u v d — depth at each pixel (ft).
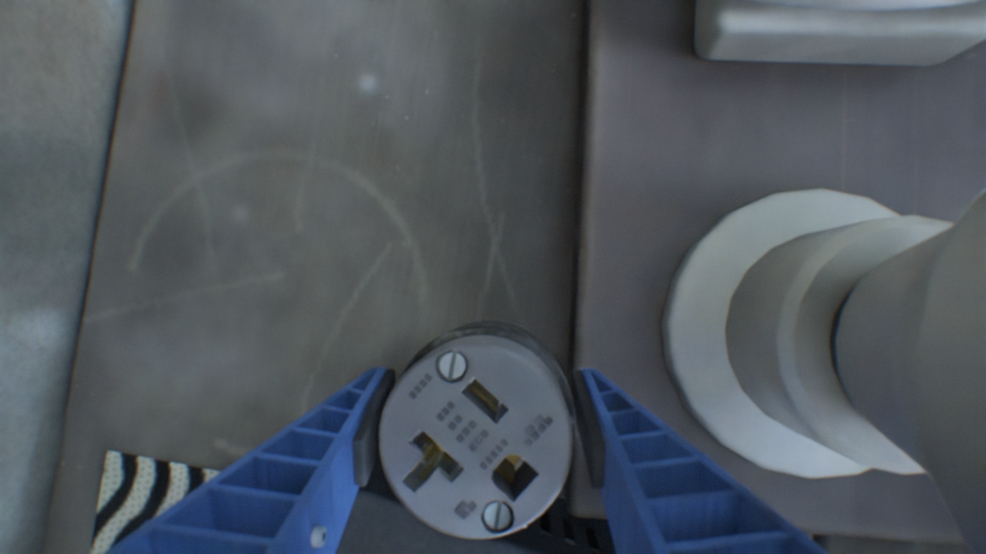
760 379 0.397
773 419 0.440
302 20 0.597
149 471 0.591
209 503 0.271
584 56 0.550
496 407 0.368
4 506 0.563
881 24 0.427
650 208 0.502
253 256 0.594
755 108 0.499
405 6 0.592
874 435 0.349
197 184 0.599
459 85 0.587
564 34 0.582
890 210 0.466
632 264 0.502
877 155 0.492
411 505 0.345
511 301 0.579
